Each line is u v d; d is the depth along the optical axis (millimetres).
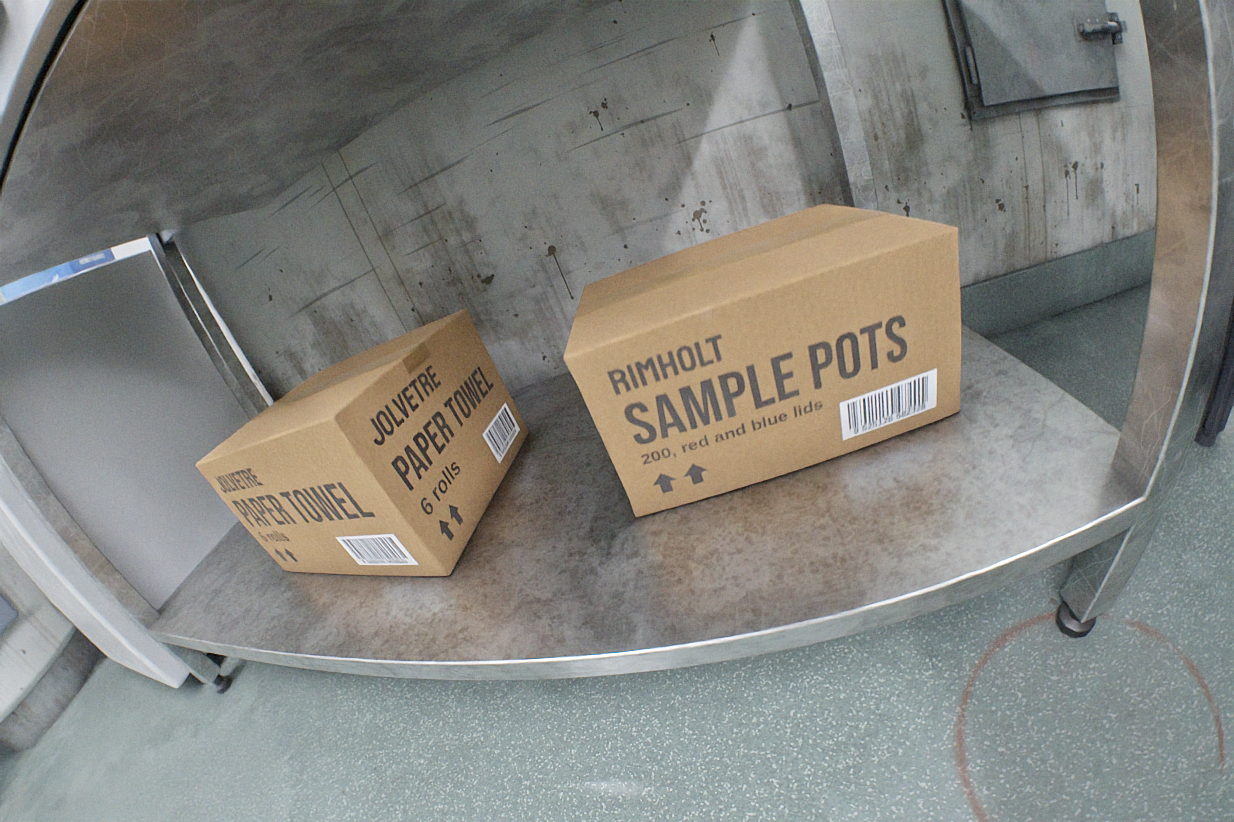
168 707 567
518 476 527
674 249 695
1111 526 183
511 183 669
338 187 689
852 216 371
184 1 154
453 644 325
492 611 346
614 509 409
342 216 716
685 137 609
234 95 289
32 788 348
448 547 414
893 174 588
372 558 423
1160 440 155
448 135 637
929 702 287
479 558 415
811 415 331
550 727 413
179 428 747
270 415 481
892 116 545
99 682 685
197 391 810
